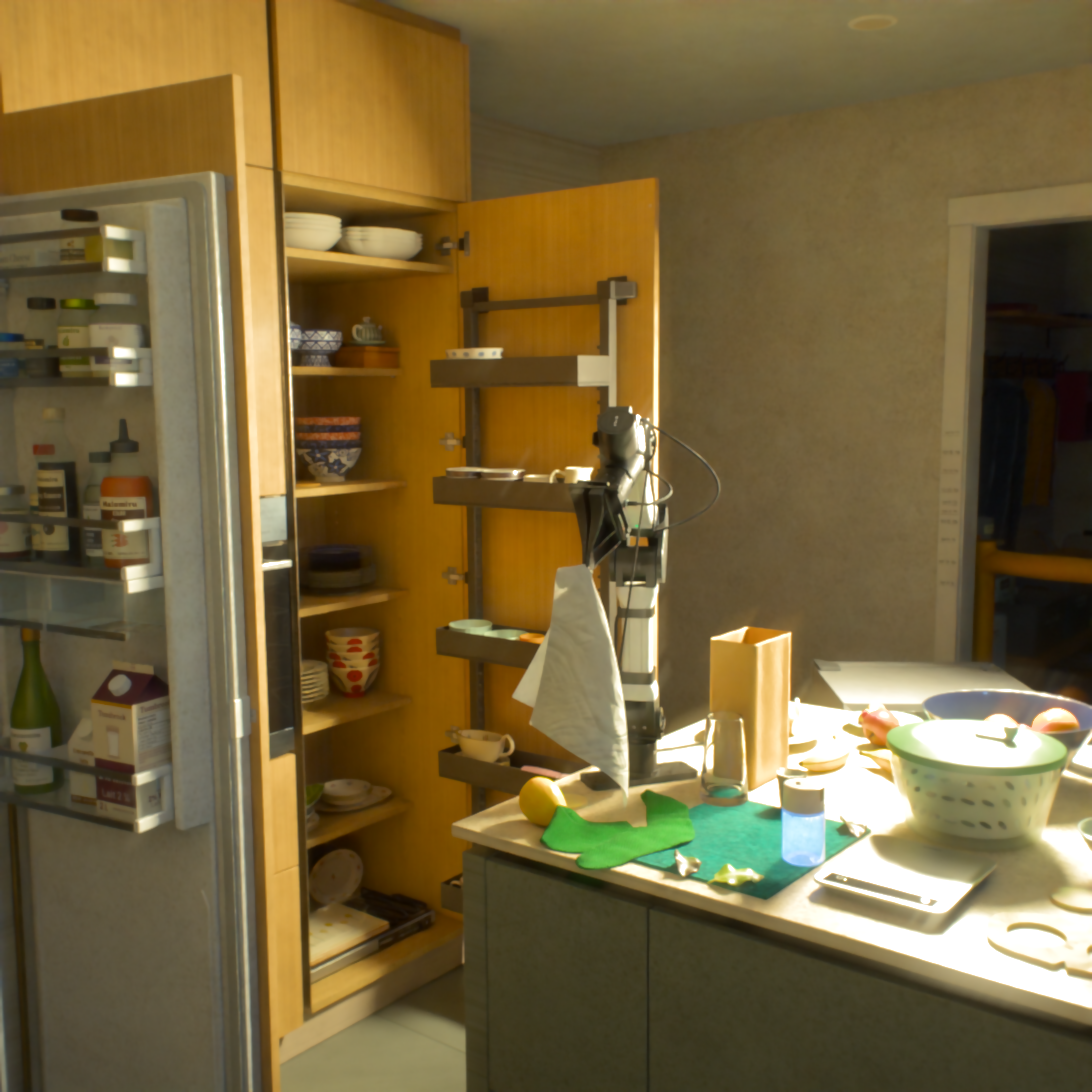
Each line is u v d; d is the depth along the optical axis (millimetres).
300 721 2878
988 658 4206
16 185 2138
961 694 2240
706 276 4387
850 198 4028
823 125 4059
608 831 1849
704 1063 1679
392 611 3462
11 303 2110
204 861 2034
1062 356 6258
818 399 4172
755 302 4279
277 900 2830
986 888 1656
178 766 1964
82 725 2034
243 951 2032
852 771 2162
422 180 3025
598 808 1978
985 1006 1439
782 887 1654
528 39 3223
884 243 3974
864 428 4082
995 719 2037
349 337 3449
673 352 4505
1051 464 5724
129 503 1909
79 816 1993
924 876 1645
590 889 1777
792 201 4154
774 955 1591
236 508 1954
